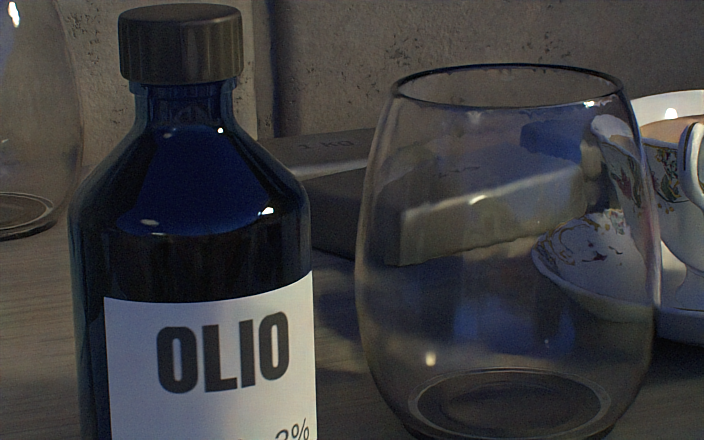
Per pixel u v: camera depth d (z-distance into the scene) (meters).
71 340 0.697
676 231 0.678
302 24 0.989
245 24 0.979
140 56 0.485
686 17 1.064
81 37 0.949
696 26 1.068
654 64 1.064
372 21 1.001
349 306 0.727
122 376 0.491
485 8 1.022
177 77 0.484
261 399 0.493
